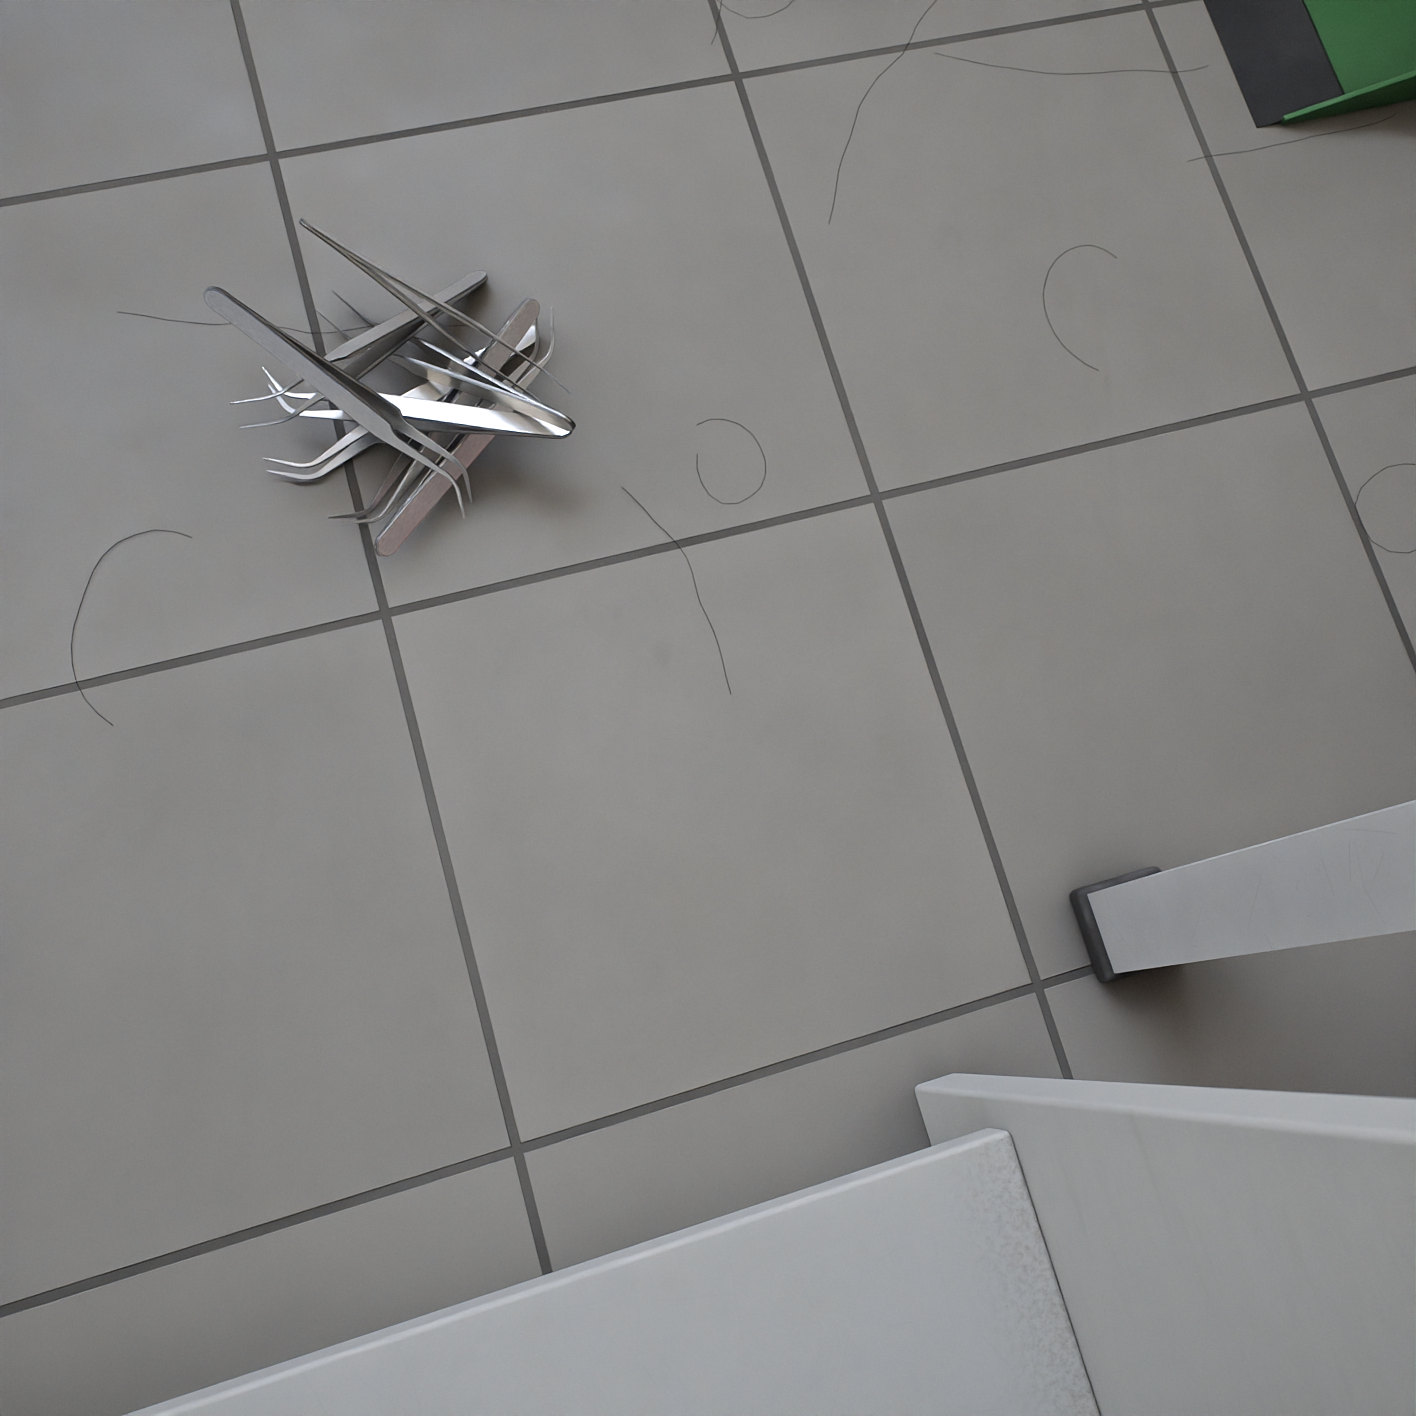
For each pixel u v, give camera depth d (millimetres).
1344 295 618
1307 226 625
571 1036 498
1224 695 563
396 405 525
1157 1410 353
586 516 548
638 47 605
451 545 538
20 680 505
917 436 575
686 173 592
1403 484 598
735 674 539
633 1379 381
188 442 535
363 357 535
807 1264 394
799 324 581
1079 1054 519
